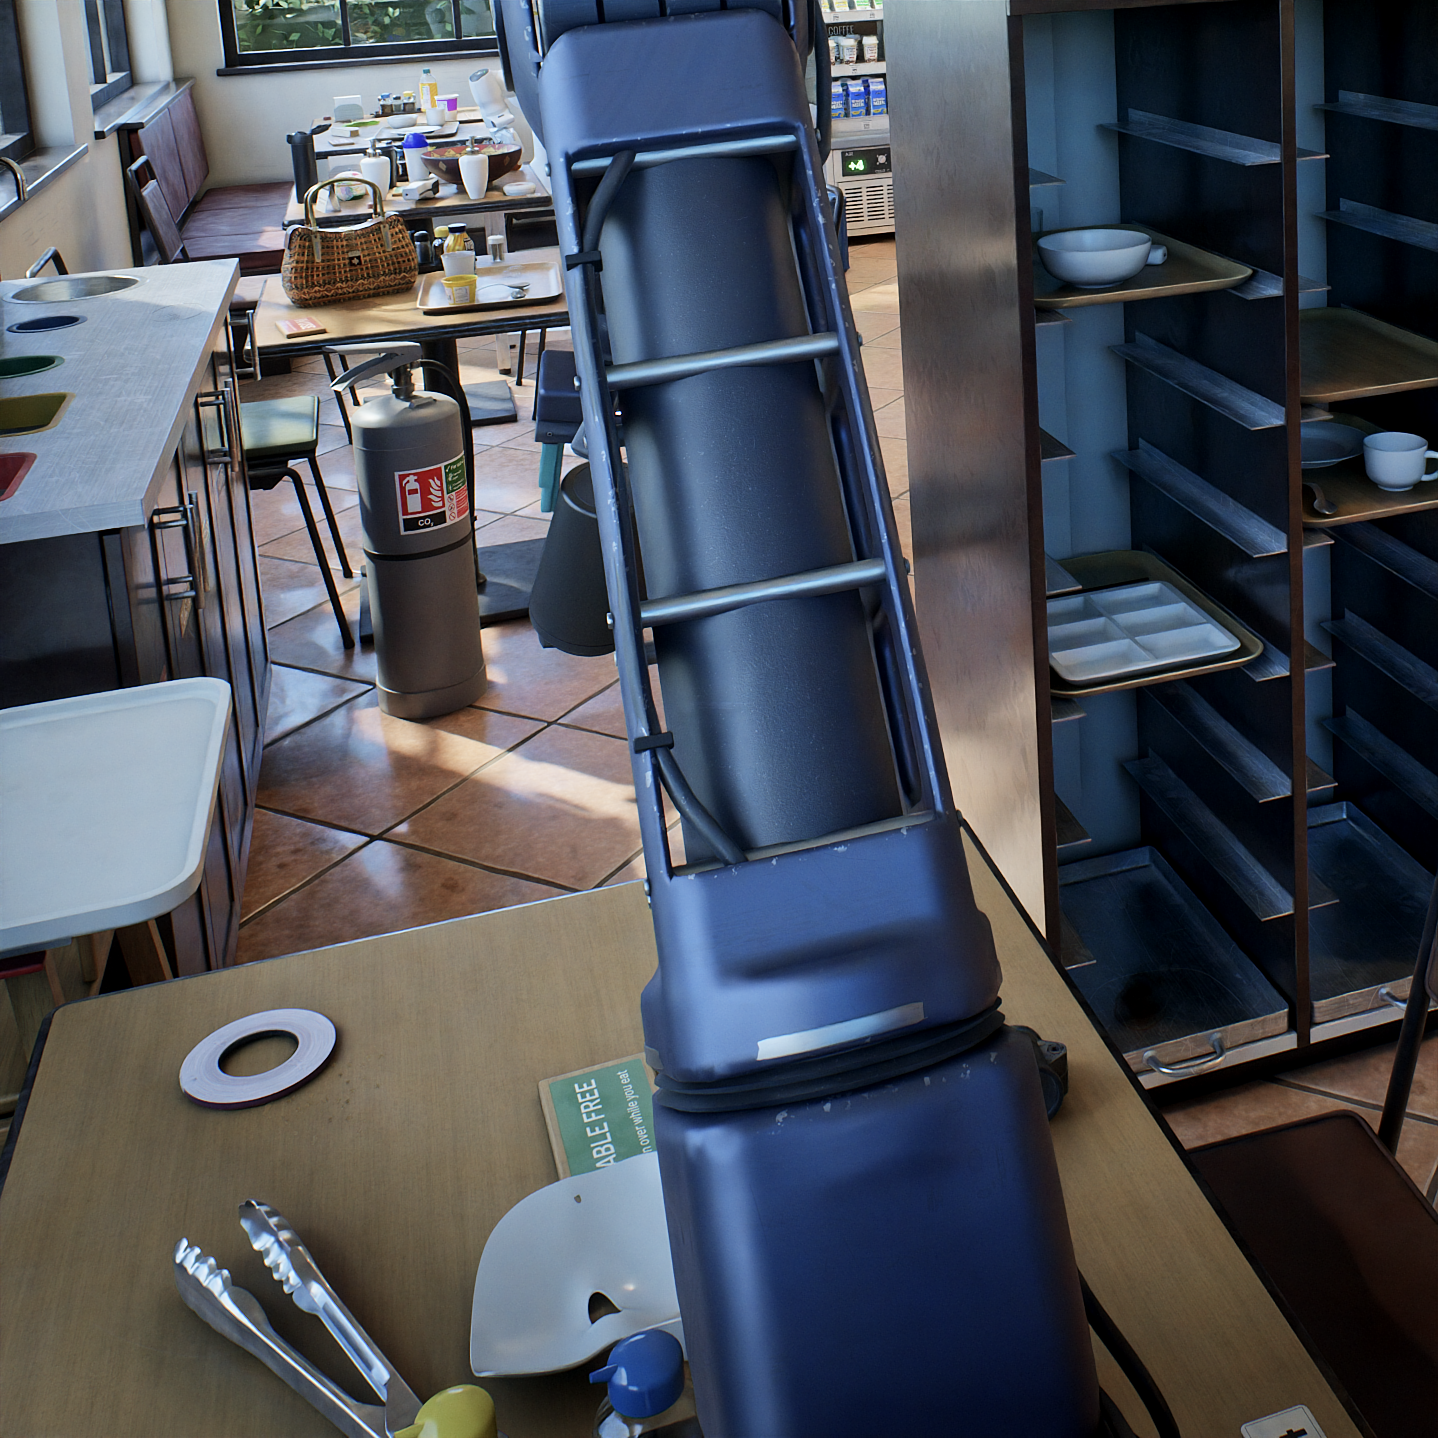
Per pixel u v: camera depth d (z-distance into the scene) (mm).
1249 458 2196
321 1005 1342
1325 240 2630
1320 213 2555
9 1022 1633
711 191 612
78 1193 1152
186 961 2119
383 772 3209
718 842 515
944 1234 477
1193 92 2246
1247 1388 962
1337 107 2492
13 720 1859
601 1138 1166
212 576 2734
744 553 559
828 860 512
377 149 5451
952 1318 471
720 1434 462
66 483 2008
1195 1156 1496
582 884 2808
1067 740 2557
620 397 603
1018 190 1938
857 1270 468
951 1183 482
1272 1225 1411
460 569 3438
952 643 2346
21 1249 1105
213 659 2614
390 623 3399
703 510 565
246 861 2761
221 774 2573
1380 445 2342
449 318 3649
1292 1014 2233
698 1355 491
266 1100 1232
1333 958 2371
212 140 7654
